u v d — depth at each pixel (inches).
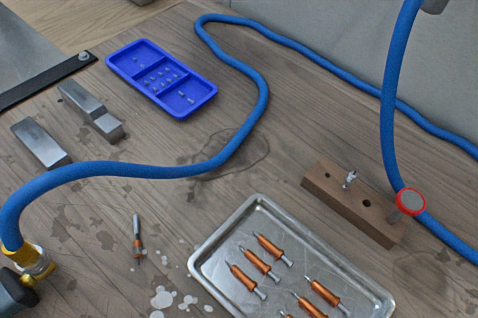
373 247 16.13
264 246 15.46
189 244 15.66
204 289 14.55
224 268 14.97
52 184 10.78
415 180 18.52
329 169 17.35
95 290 14.23
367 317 14.15
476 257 15.57
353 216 16.26
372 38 20.28
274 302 14.28
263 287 14.61
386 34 19.52
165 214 16.44
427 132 20.64
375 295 14.50
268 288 14.59
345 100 21.76
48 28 24.10
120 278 14.58
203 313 14.00
